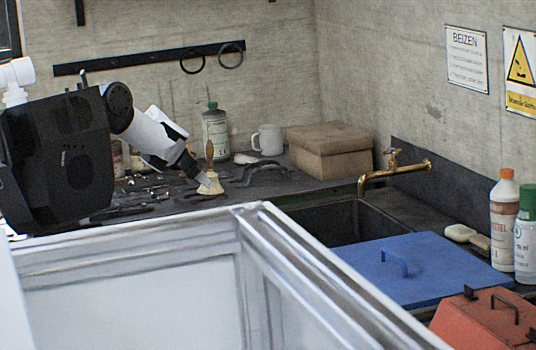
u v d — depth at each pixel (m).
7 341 0.614
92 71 3.519
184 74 3.626
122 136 2.768
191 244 0.872
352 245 2.652
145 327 0.901
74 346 0.885
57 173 2.414
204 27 3.611
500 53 2.541
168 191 3.308
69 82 3.510
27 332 0.625
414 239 2.654
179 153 2.937
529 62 2.414
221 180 3.382
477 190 2.708
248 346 0.907
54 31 3.457
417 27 2.956
